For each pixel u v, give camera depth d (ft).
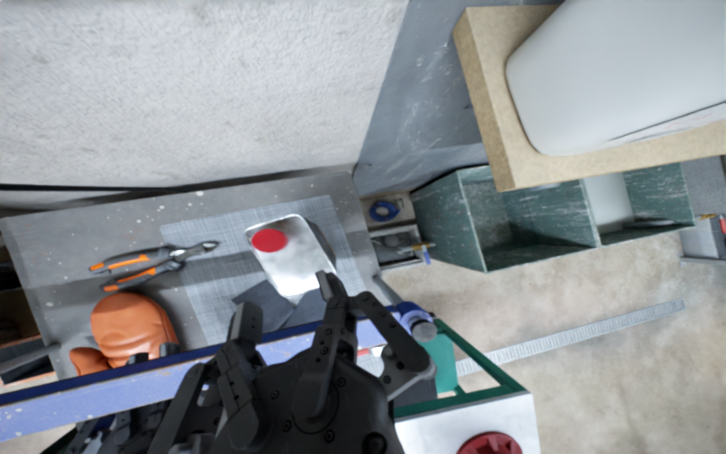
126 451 0.686
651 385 4.811
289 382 0.327
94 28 0.474
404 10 0.557
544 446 4.423
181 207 1.263
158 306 1.195
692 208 2.866
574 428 4.525
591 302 4.588
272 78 0.707
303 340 0.676
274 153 1.294
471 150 1.946
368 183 2.599
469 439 1.906
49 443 3.226
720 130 0.682
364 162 1.742
